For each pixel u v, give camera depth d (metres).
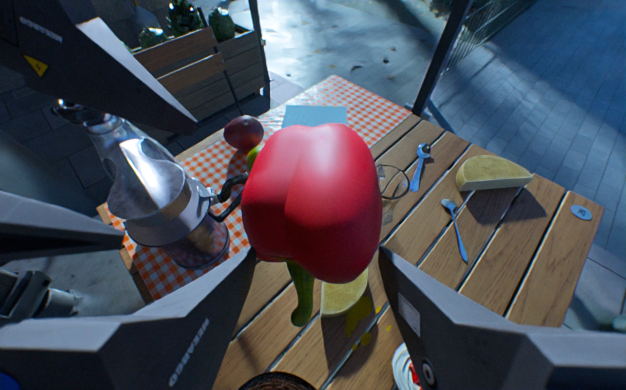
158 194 0.259
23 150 0.829
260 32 1.790
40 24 0.096
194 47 0.804
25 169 0.804
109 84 0.110
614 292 1.023
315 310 0.347
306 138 0.113
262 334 0.331
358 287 0.337
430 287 0.082
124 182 0.272
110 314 0.438
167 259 0.396
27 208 0.059
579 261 0.380
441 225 0.423
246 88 1.846
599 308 0.989
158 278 0.378
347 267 0.085
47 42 0.101
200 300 0.075
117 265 0.492
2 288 0.323
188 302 0.074
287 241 0.095
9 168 0.757
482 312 0.069
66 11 0.093
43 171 0.871
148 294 0.365
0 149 0.743
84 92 0.114
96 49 0.100
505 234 0.410
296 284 0.114
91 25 0.101
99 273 0.484
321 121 0.596
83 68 0.106
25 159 0.816
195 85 1.552
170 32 2.690
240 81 1.773
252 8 1.653
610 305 0.994
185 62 1.431
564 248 0.393
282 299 0.357
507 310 0.346
